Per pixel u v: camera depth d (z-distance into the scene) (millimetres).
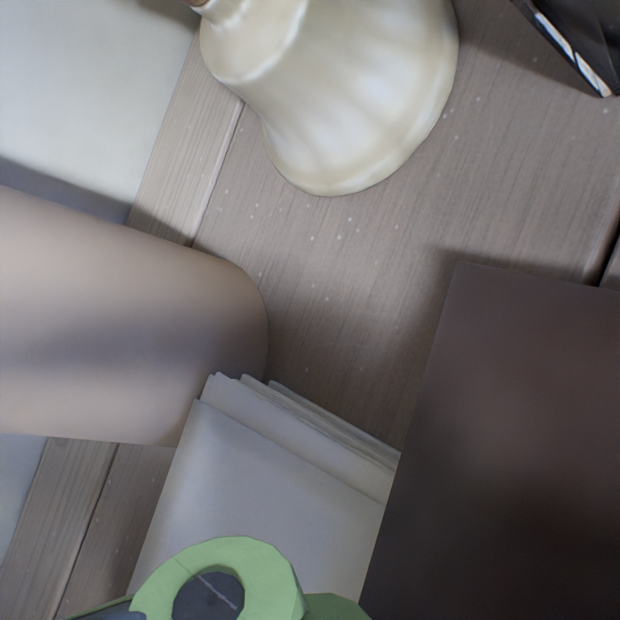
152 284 249
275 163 290
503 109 242
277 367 281
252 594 63
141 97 343
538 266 226
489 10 252
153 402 255
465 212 244
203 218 320
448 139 253
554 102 232
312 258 280
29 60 305
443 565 185
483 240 238
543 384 178
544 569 171
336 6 237
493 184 240
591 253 217
